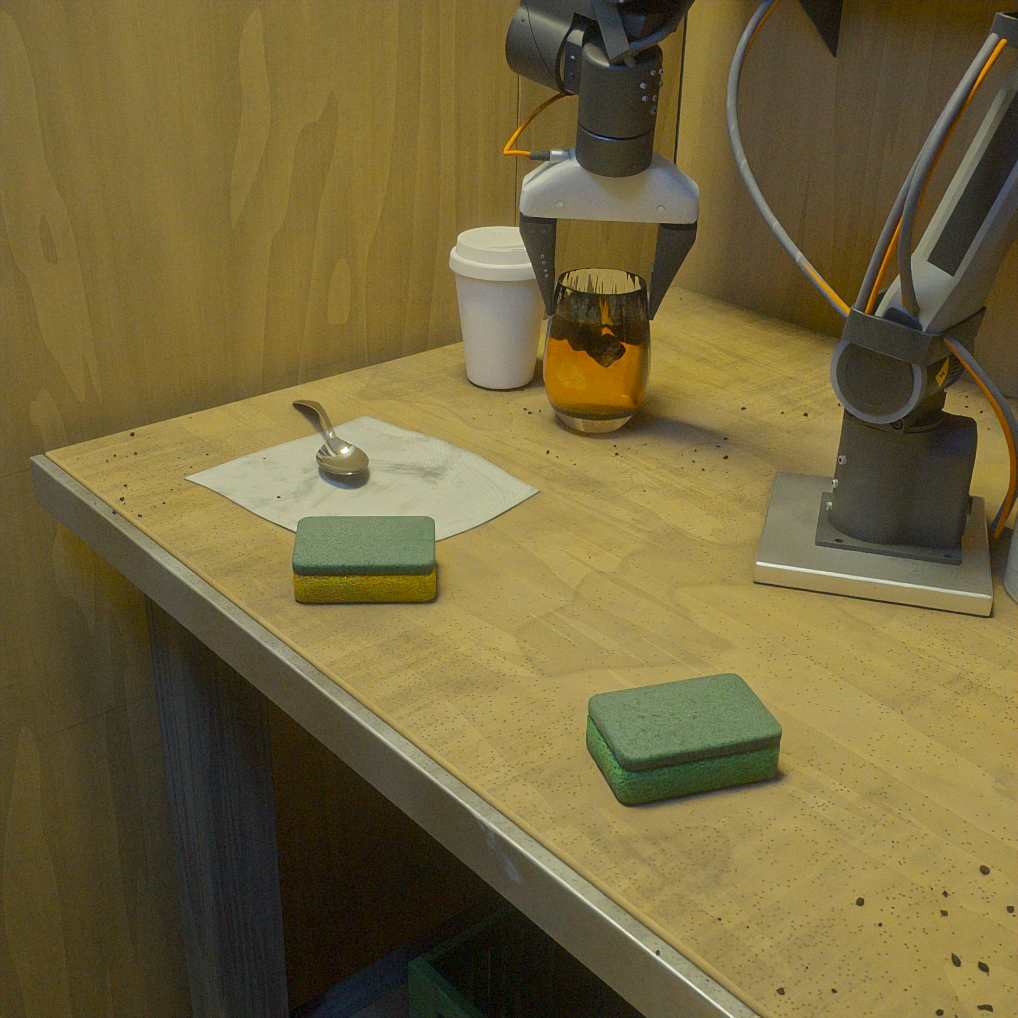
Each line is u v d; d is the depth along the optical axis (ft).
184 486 3.303
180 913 4.453
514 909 4.069
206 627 2.879
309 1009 4.622
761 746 2.288
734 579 2.955
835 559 2.936
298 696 2.631
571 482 3.371
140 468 3.388
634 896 2.074
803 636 2.753
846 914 2.051
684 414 3.775
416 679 2.585
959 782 2.341
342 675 2.592
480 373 3.879
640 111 3.078
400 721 2.464
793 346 4.289
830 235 4.303
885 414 2.808
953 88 3.842
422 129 3.965
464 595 2.869
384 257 4.041
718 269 4.701
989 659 2.691
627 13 2.966
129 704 4.014
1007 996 1.913
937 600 2.842
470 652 2.673
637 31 2.962
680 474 3.424
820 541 2.983
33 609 3.689
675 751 2.239
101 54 3.268
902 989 1.921
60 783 3.954
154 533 3.085
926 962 1.967
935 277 2.686
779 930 2.018
